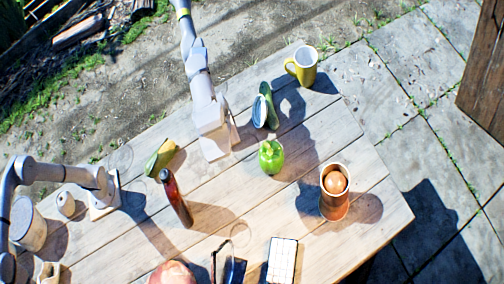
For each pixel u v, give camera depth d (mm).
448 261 1698
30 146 2623
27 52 3253
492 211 1752
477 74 1815
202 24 2844
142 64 2768
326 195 1033
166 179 1034
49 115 2736
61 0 3382
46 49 3171
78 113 2667
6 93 2954
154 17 3011
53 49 3042
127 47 2897
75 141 2535
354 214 1111
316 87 1358
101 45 2928
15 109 2869
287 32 2651
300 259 1078
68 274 1175
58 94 2810
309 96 1344
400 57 2367
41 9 3308
